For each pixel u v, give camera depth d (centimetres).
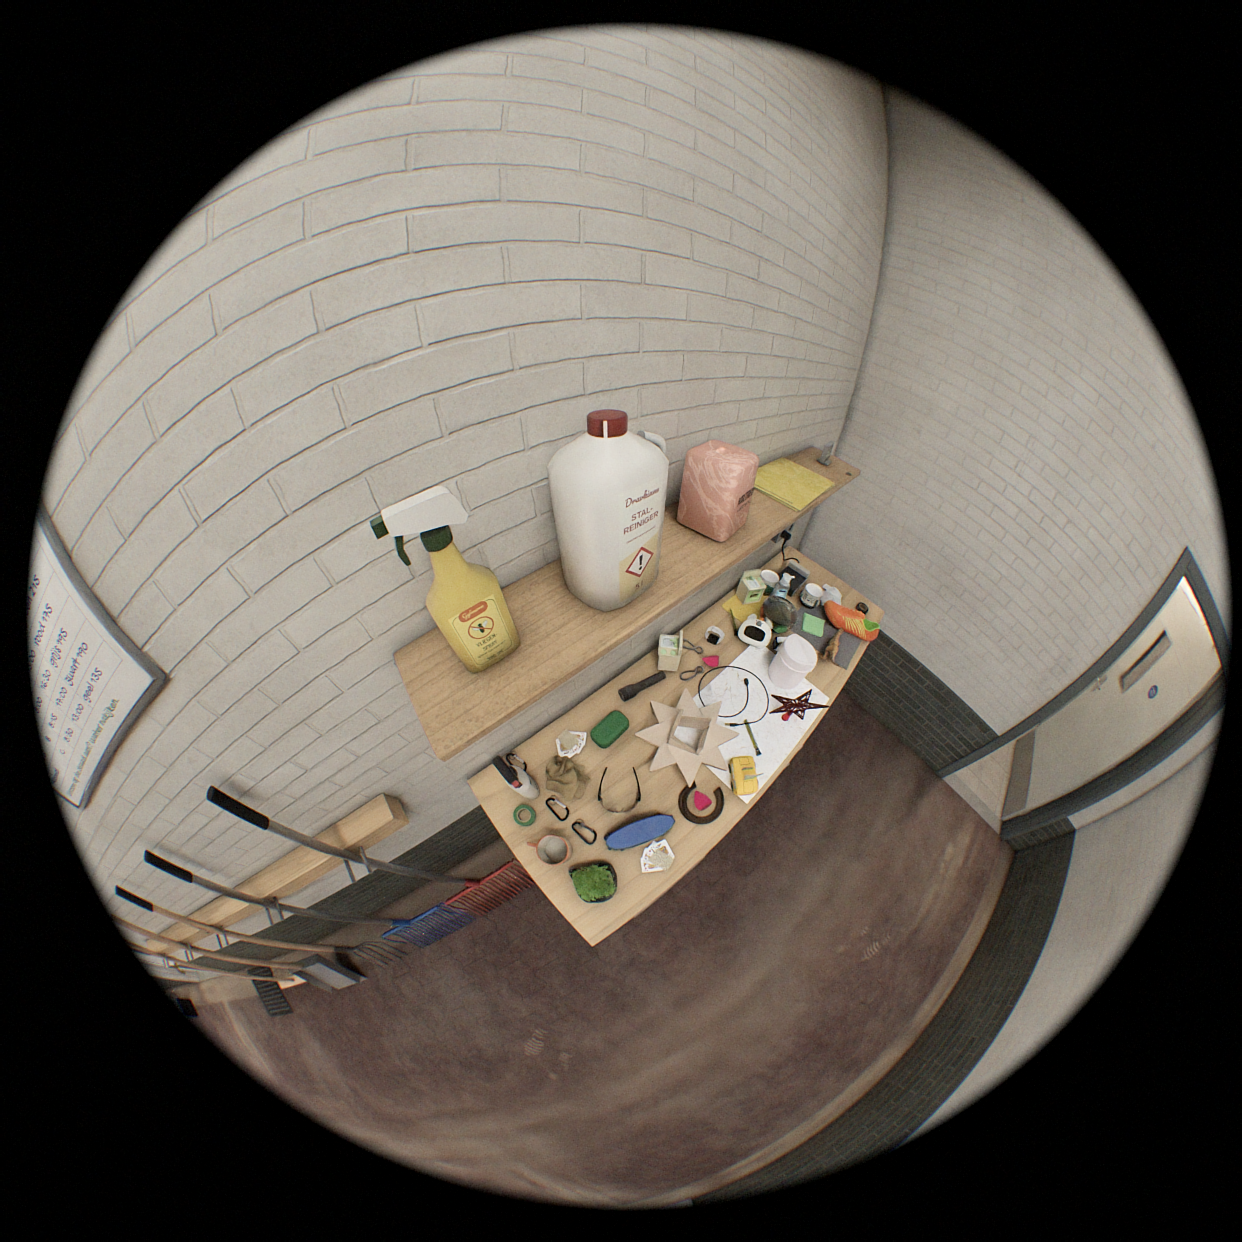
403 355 24.9
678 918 122.4
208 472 14.6
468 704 43.3
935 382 77.8
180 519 13.5
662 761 87.3
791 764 174.8
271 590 27.8
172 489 11.1
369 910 99.6
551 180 16.2
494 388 35.2
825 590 141.2
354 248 11.7
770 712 101.3
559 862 67.0
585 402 45.5
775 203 29.5
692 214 27.9
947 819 135.1
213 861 24.3
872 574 151.9
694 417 62.8
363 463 29.7
